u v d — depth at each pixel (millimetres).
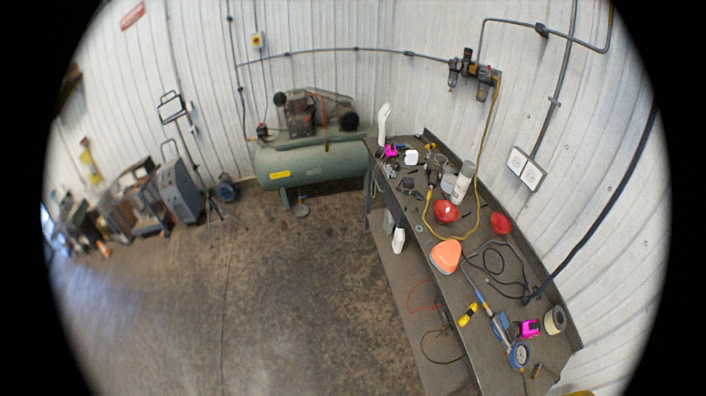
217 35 1015
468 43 691
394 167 1002
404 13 1150
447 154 1093
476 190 829
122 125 920
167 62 902
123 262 1171
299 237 1752
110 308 685
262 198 2117
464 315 454
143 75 800
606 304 180
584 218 324
